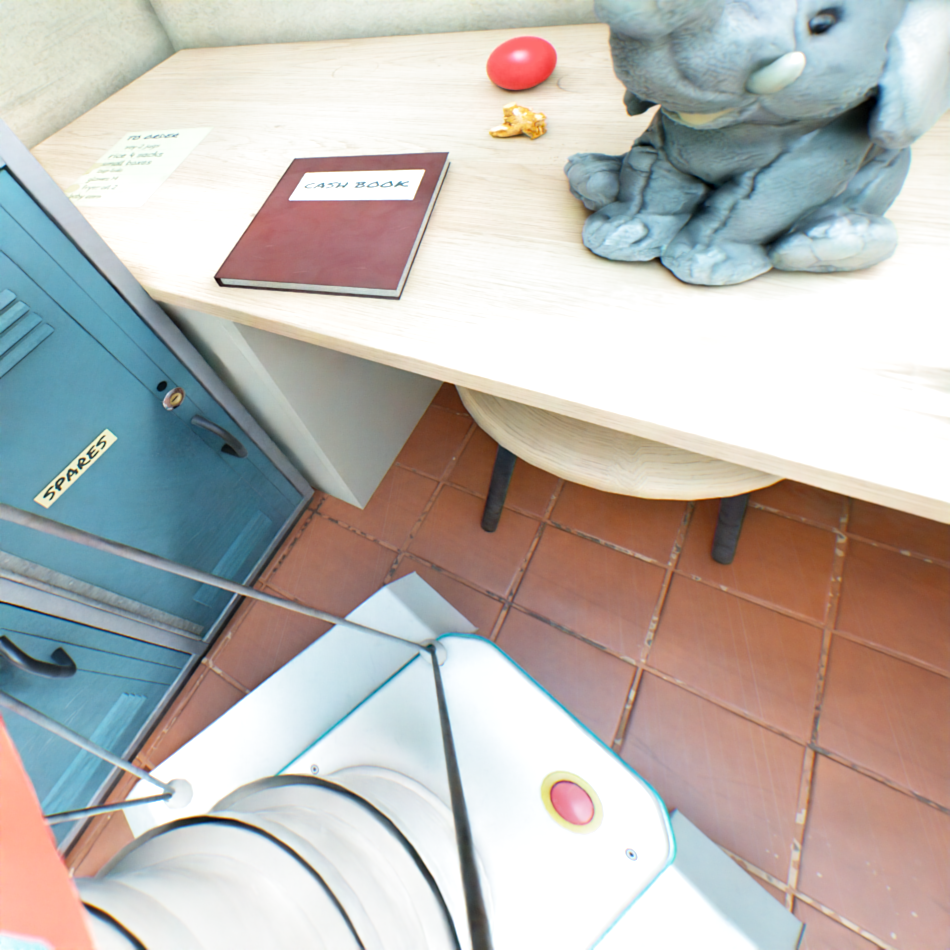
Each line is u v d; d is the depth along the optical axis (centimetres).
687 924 52.3
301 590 94.4
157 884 22.0
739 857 61.9
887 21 25.6
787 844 61.6
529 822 53.0
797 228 33.9
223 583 33.3
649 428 32.6
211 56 99.6
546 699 59.1
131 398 59.0
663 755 69.1
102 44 97.2
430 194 50.5
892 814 61.1
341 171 57.4
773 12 25.1
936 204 37.1
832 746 65.8
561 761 55.4
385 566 93.6
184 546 74.2
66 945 8.0
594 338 36.8
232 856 27.5
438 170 52.9
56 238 47.0
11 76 87.3
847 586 75.8
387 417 97.6
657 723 71.2
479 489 98.6
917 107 26.5
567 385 34.9
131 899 19.1
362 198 52.9
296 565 97.6
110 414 57.4
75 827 73.1
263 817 30.3
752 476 49.7
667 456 52.4
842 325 32.9
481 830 53.4
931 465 26.8
